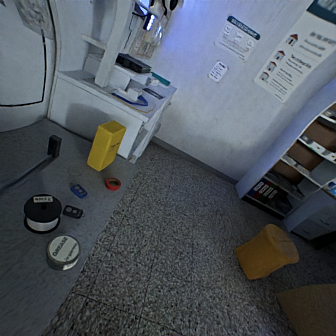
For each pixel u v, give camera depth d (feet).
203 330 3.060
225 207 6.867
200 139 8.006
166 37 6.169
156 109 3.274
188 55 6.408
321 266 6.852
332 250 8.561
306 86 6.307
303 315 4.059
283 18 5.565
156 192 5.567
